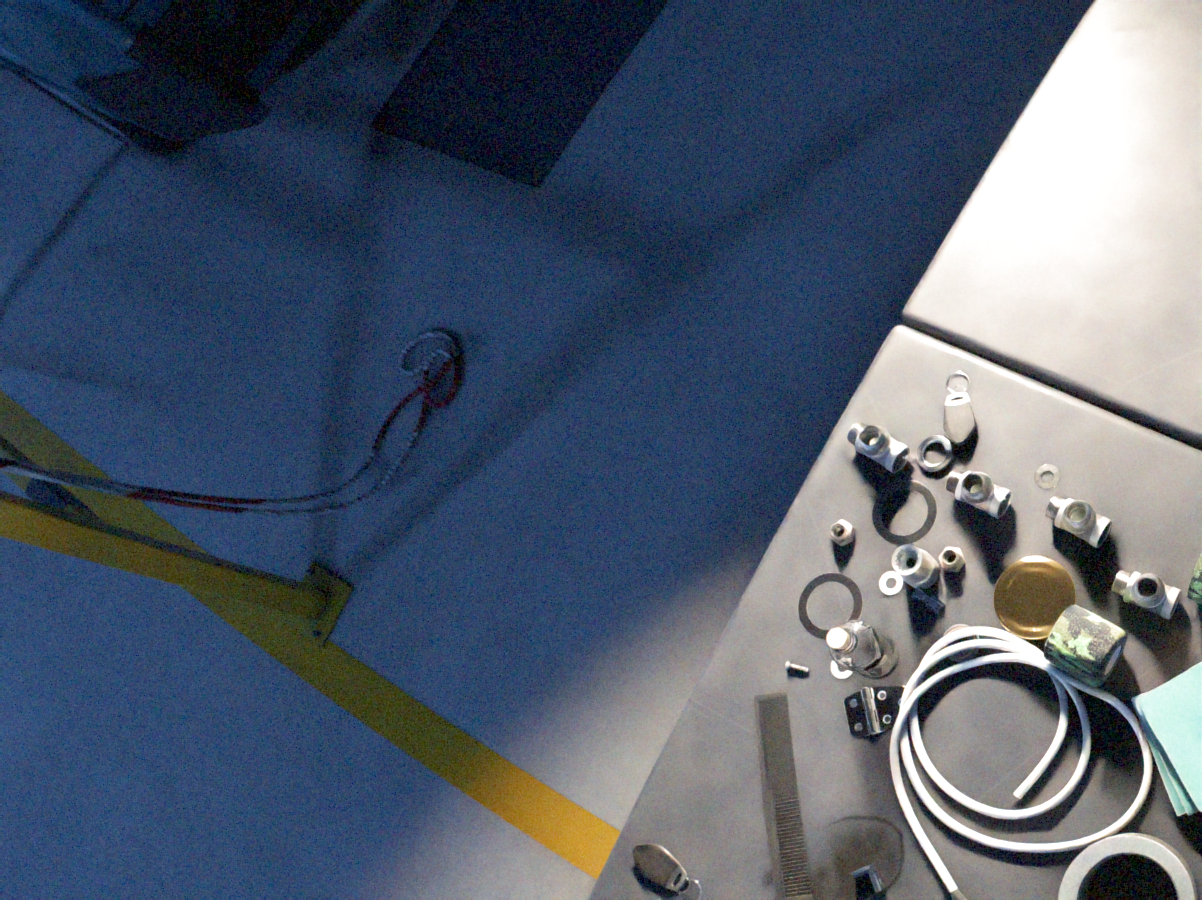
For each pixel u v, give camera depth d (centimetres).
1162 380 91.3
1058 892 80.6
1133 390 91.1
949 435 89.4
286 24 198.9
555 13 228.7
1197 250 94.5
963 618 86.4
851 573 87.6
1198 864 80.9
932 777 82.5
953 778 83.1
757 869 81.5
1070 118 98.6
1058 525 86.4
